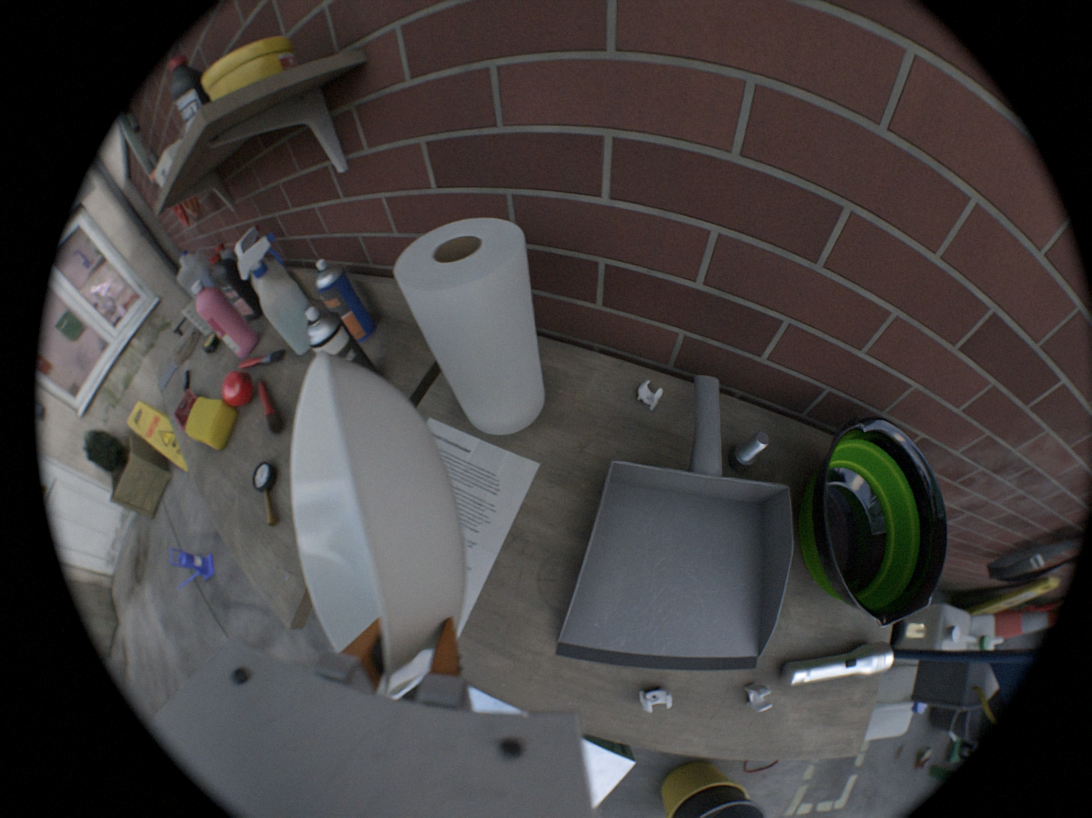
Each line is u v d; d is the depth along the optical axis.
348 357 0.404
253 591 0.926
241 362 0.565
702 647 0.257
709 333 0.367
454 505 0.135
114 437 0.754
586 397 0.426
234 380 0.436
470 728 0.052
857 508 0.311
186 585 0.829
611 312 0.408
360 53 0.159
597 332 0.450
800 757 0.153
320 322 0.347
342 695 0.051
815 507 0.255
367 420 0.109
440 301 0.214
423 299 0.214
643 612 0.284
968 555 0.422
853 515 0.307
